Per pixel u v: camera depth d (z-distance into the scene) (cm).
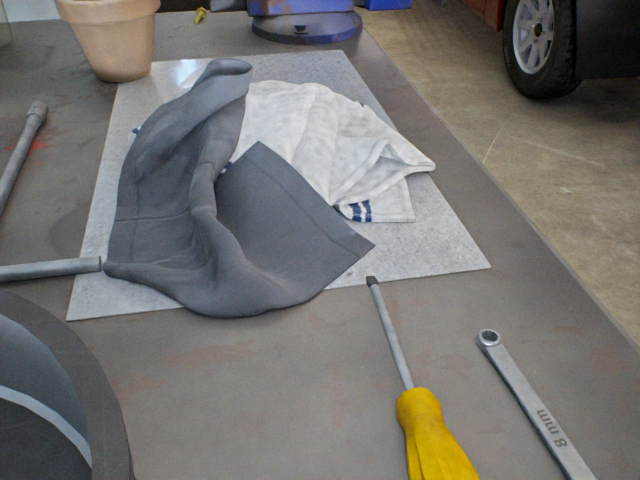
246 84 47.0
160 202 47.1
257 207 42.6
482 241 43.8
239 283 36.2
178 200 46.8
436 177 51.5
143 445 29.6
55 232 44.7
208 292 36.9
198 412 31.3
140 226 44.5
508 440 29.9
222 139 44.4
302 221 43.0
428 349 35.0
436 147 56.1
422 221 45.7
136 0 63.1
